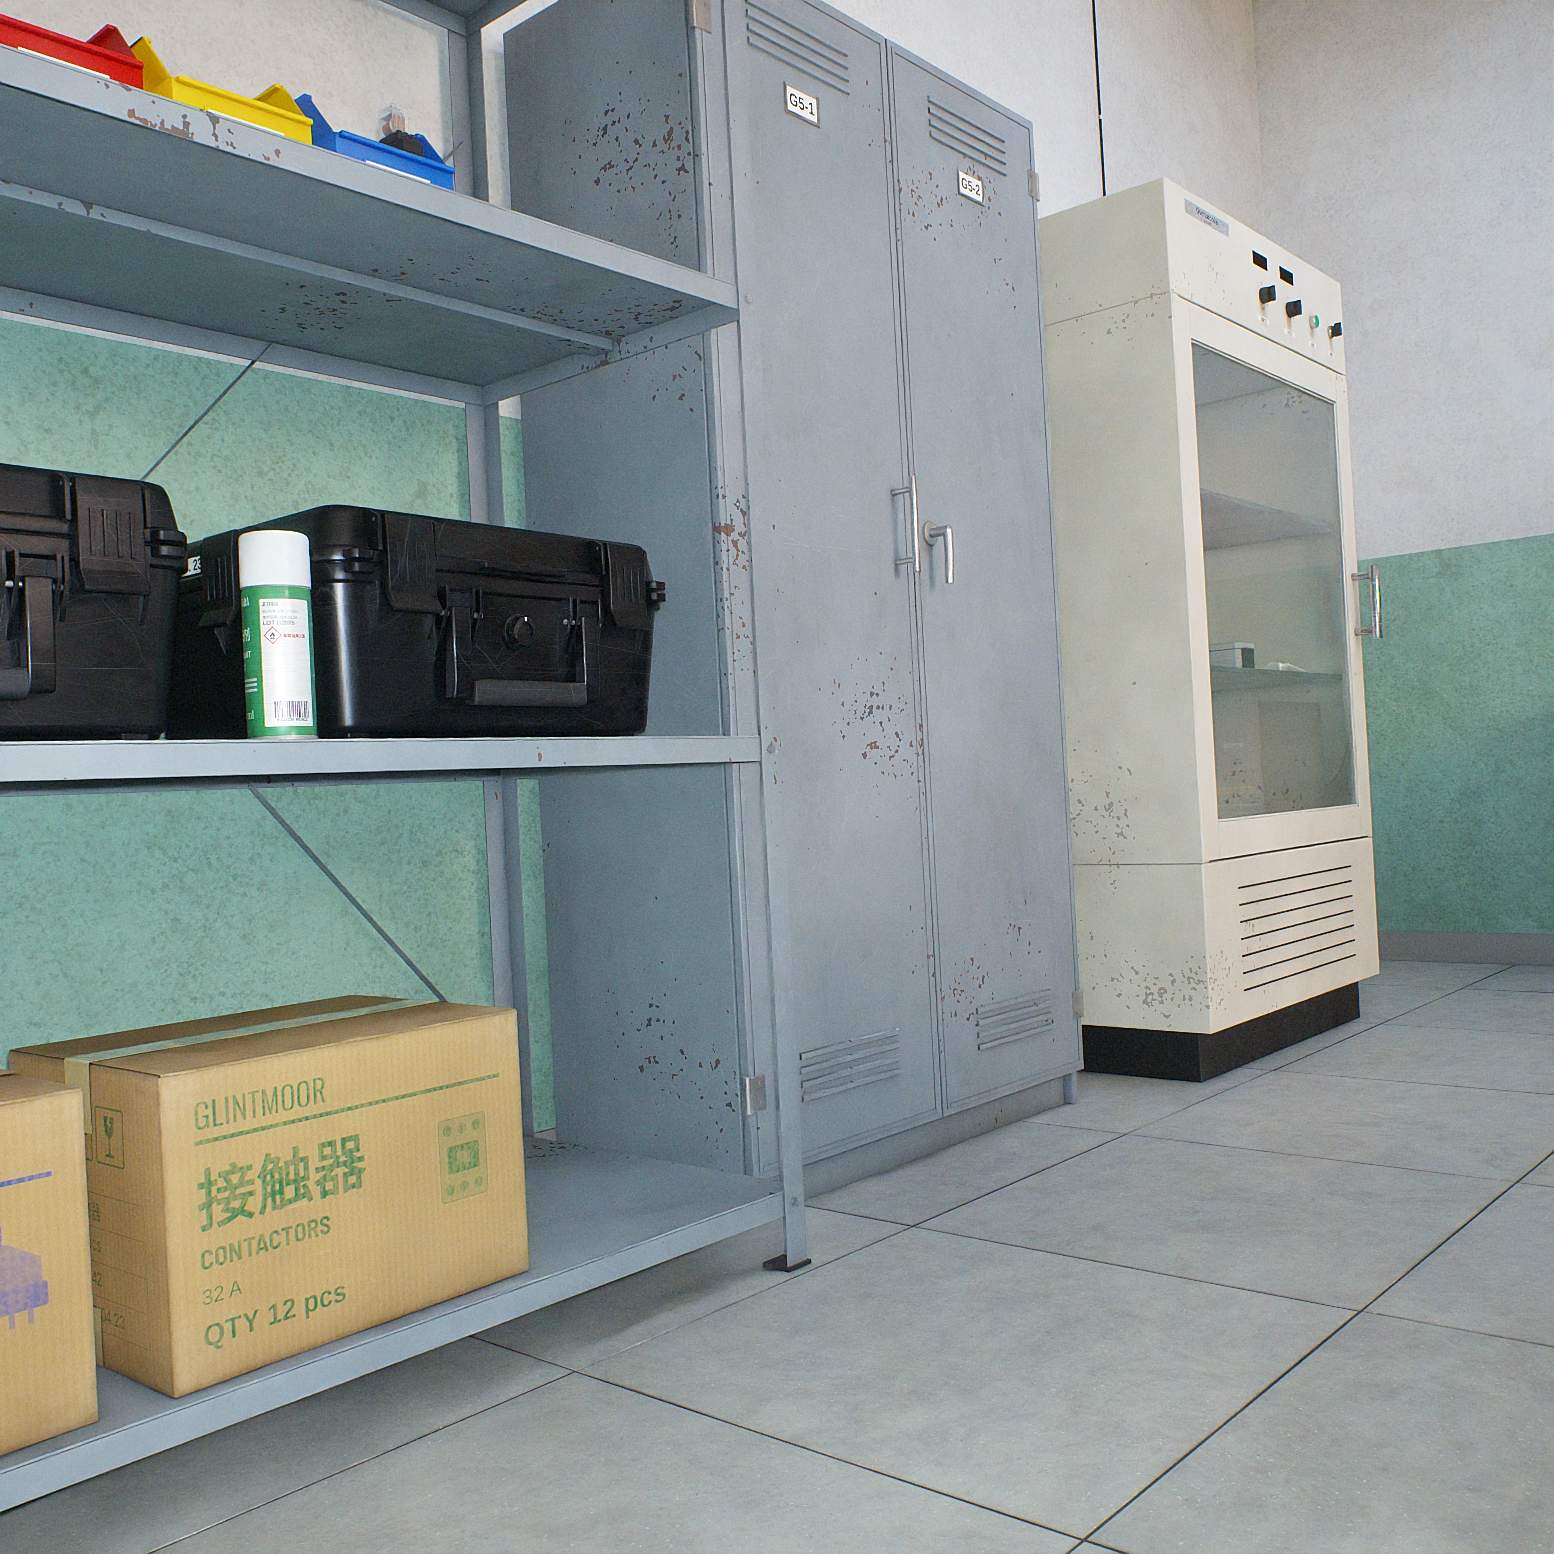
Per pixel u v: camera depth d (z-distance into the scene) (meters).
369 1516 1.248
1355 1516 1.163
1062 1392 1.431
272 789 1.976
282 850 1.983
